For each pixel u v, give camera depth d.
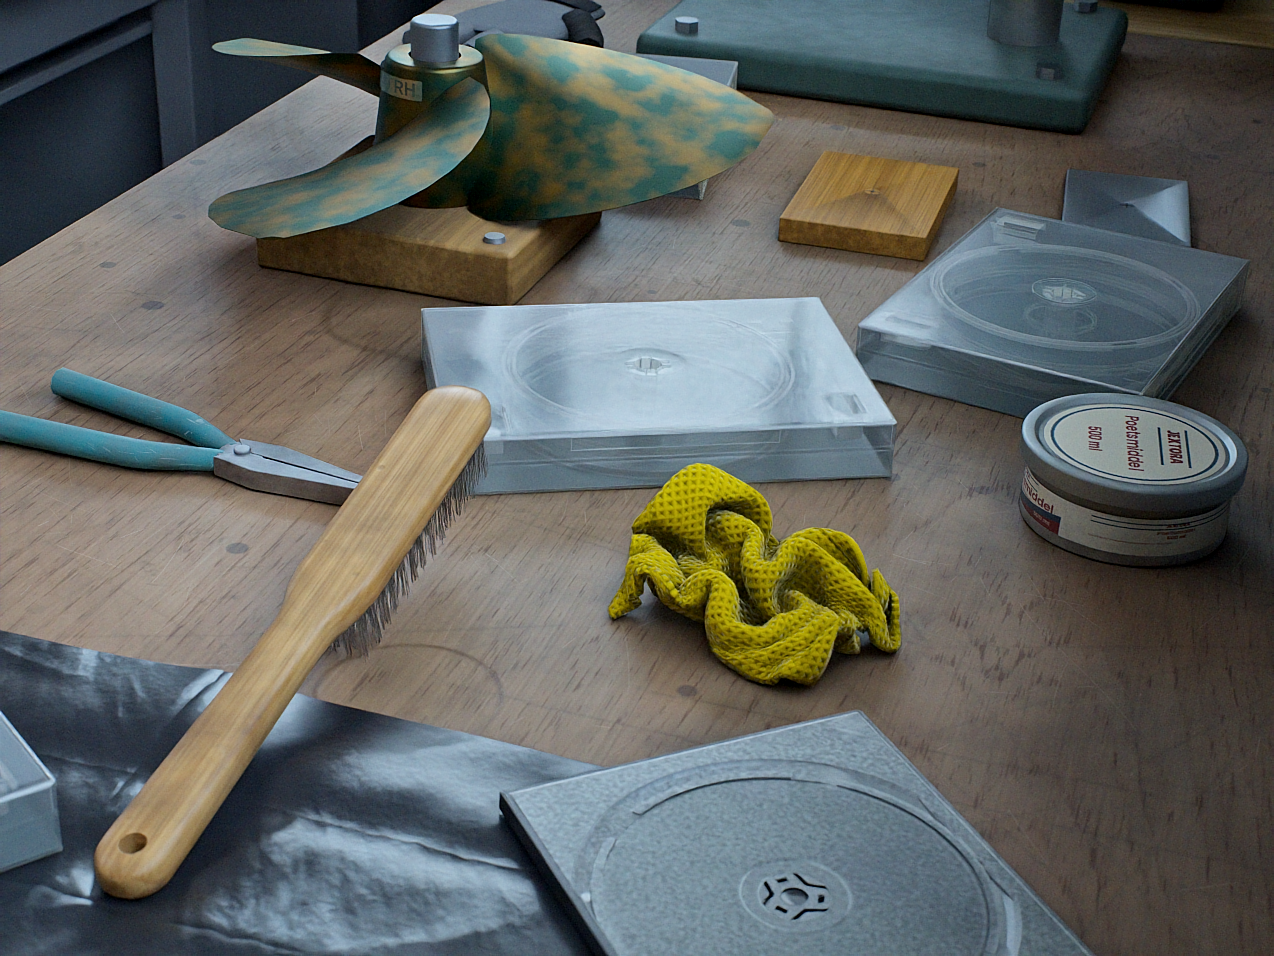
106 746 0.684
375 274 1.039
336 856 0.639
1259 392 0.977
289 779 0.671
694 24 1.370
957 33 1.397
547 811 0.651
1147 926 0.630
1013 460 0.903
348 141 1.240
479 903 0.622
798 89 1.348
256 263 1.065
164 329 0.987
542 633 0.762
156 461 0.854
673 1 1.555
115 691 0.709
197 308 1.011
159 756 0.678
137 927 0.608
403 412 0.919
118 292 1.024
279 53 1.139
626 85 1.102
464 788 0.672
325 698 0.718
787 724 0.716
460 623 0.765
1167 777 0.698
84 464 0.863
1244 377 0.991
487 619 0.769
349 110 1.292
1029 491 0.846
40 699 0.703
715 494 0.774
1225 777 0.700
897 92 1.328
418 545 0.771
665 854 0.637
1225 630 0.784
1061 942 0.610
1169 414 0.869
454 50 1.046
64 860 0.633
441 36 1.037
